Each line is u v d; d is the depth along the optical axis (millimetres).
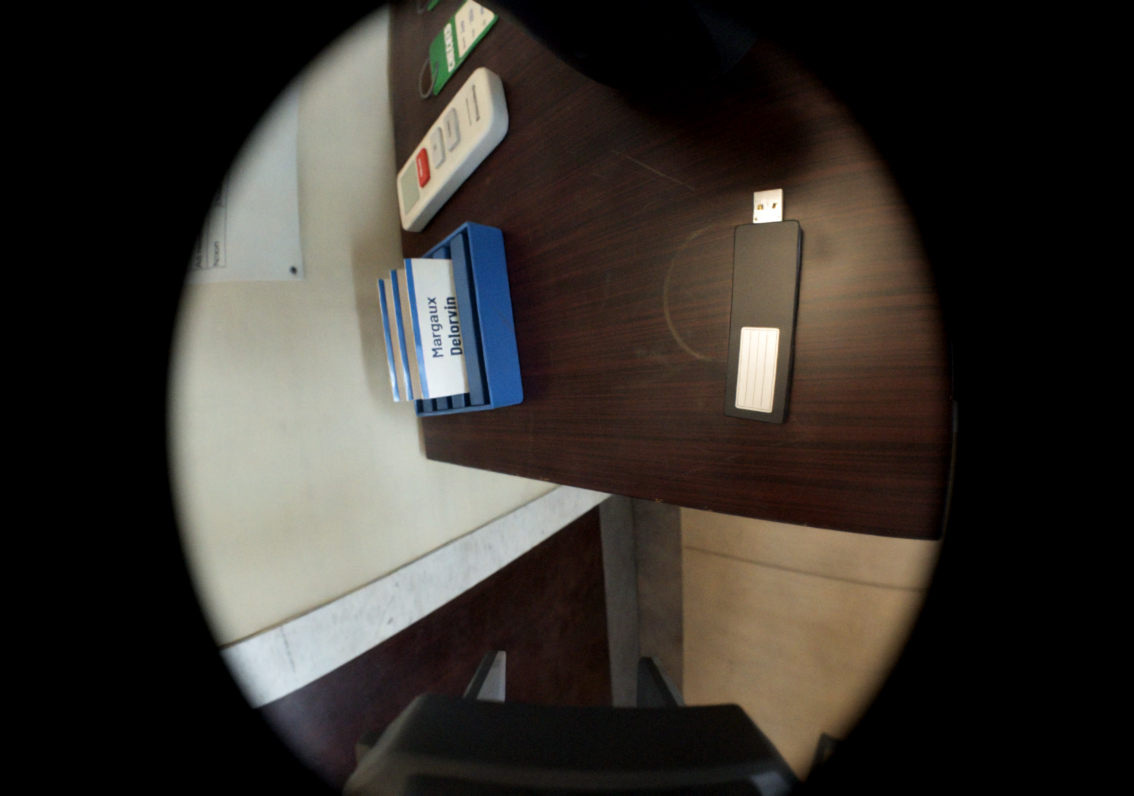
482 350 257
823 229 134
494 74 231
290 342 302
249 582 273
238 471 270
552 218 228
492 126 231
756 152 146
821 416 146
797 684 841
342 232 334
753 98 141
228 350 263
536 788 66
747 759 69
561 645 850
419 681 562
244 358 273
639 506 1104
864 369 132
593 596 952
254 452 280
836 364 139
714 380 175
